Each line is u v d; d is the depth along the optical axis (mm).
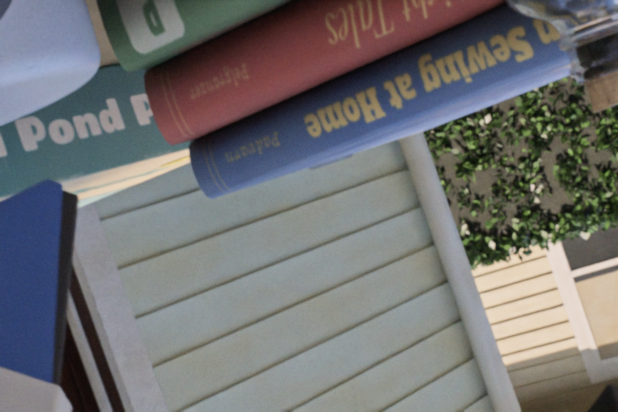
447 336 4179
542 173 7419
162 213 3437
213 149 518
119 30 501
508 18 432
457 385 4155
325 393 3700
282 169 504
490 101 555
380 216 4105
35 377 113
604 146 7184
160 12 492
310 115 487
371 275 3983
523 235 7569
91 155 684
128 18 499
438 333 4146
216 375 3431
